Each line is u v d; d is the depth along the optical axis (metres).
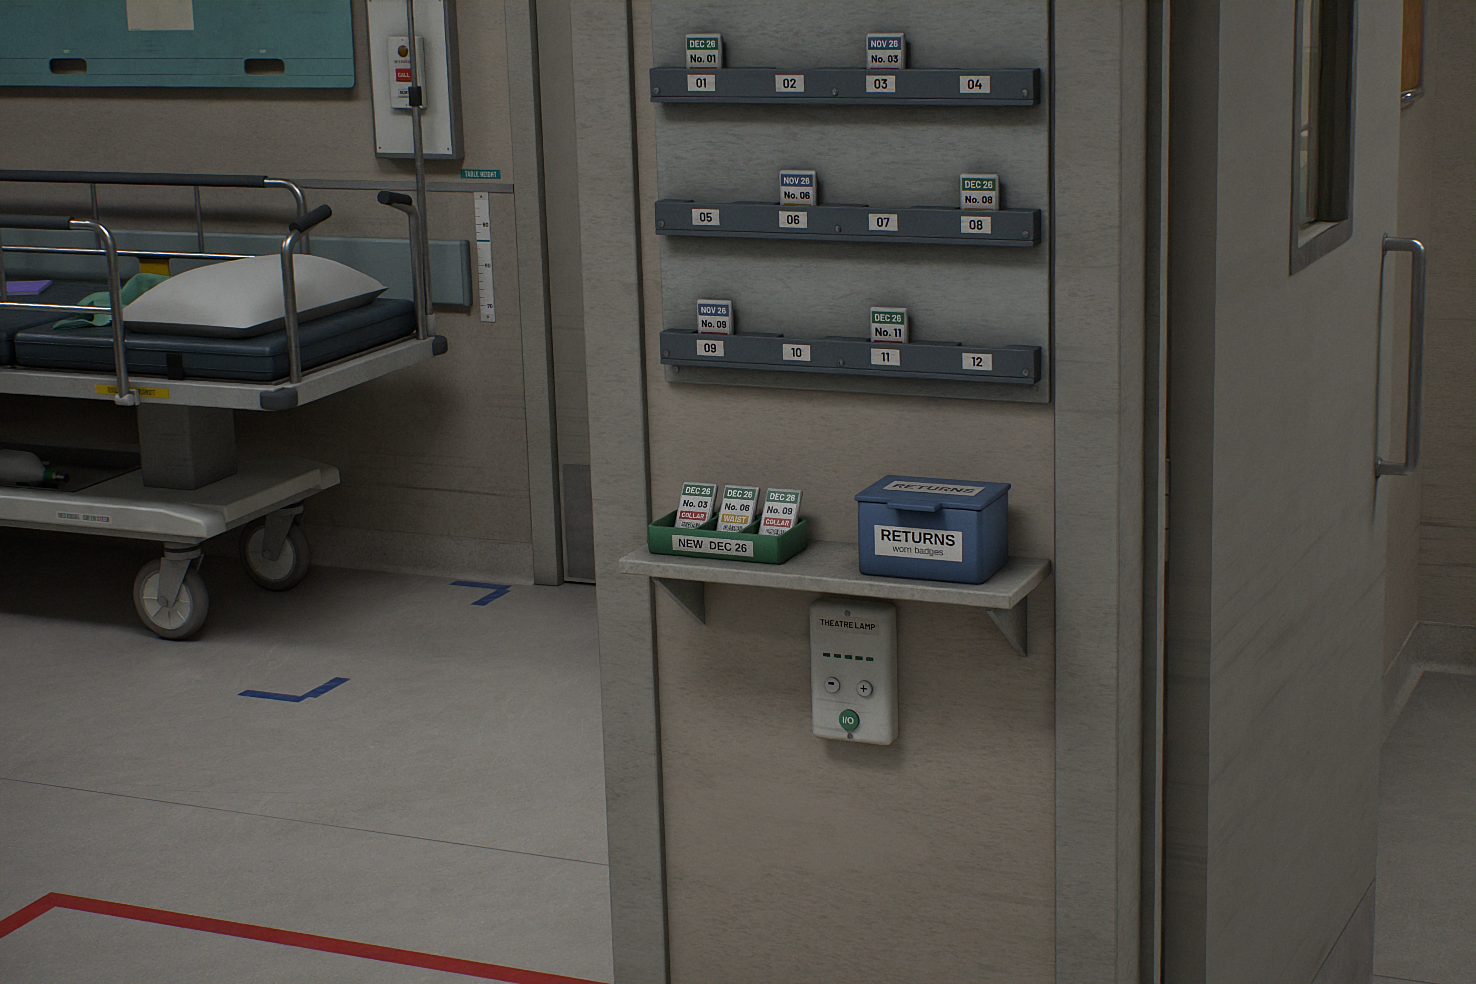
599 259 2.659
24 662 5.827
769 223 2.546
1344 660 3.286
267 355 5.558
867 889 2.716
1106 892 2.590
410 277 6.259
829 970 2.758
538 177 6.072
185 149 6.474
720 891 2.792
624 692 2.769
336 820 4.786
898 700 2.649
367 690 5.548
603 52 2.602
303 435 6.527
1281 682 2.977
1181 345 2.612
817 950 2.759
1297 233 2.866
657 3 2.567
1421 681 5.387
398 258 6.261
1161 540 2.595
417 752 5.144
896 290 2.533
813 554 2.585
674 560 2.579
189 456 5.985
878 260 2.534
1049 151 2.439
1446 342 5.300
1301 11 2.803
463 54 6.085
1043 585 2.553
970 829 2.650
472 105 6.107
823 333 2.576
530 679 5.588
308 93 6.287
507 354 6.225
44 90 6.611
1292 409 2.922
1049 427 2.512
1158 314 2.527
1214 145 2.549
